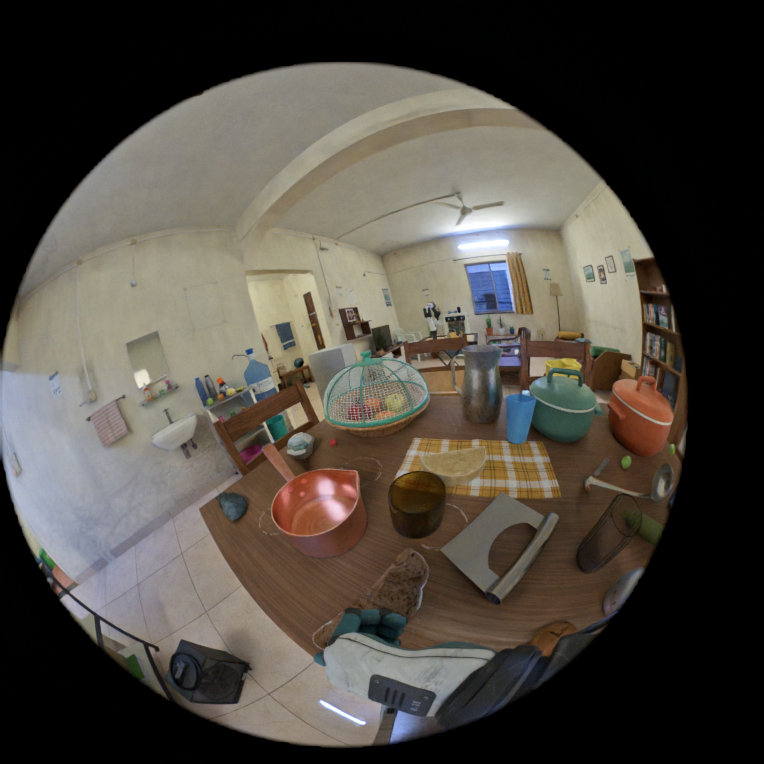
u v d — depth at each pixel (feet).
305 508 1.137
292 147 1.912
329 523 0.999
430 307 7.239
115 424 2.881
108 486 2.549
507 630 0.185
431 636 0.315
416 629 0.366
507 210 4.435
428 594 0.497
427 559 0.656
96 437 2.428
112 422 2.795
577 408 0.662
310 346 15.631
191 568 2.535
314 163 2.370
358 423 1.515
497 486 0.849
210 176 1.913
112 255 1.783
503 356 6.479
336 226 7.598
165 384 4.266
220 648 0.954
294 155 2.269
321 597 0.590
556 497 0.565
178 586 1.982
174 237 3.336
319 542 0.714
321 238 8.457
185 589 1.968
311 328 14.704
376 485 1.209
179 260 3.807
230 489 1.471
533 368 7.510
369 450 1.592
